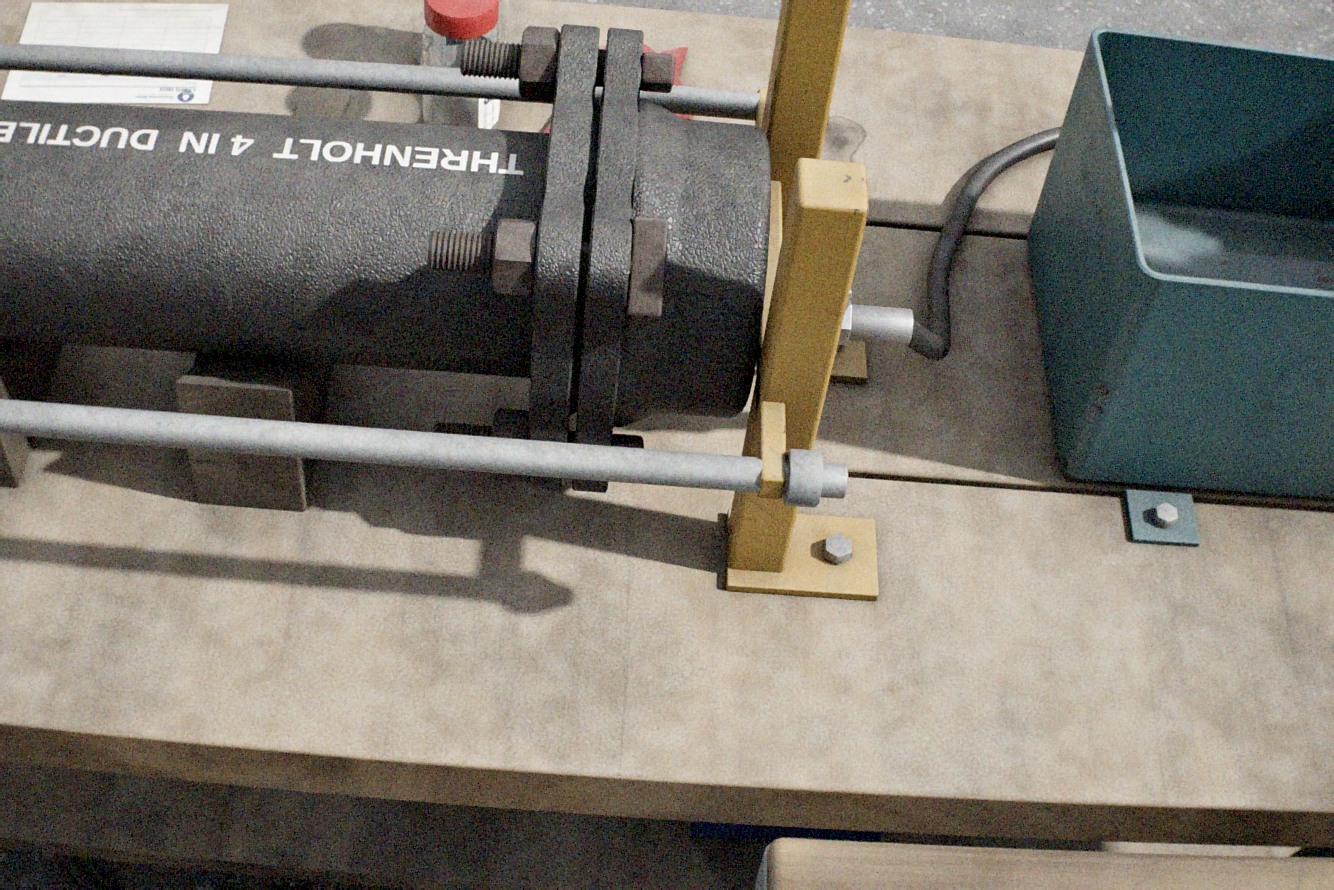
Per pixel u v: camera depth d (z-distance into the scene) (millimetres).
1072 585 962
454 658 903
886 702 907
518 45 879
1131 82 1023
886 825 902
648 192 822
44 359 973
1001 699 914
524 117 1160
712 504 977
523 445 810
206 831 1274
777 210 918
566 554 948
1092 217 966
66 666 879
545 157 852
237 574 923
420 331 851
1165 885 635
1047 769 889
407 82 965
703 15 1242
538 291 788
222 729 865
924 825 901
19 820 1263
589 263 782
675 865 1291
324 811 1294
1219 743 906
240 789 1298
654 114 855
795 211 747
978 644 934
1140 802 882
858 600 945
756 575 943
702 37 1227
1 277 833
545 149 857
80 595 906
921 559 965
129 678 878
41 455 959
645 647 916
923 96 1207
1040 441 1024
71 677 875
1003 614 947
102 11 1196
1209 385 932
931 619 941
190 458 918
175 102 1143
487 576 935
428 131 864
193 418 804
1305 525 1002
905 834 1321
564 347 827
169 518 941
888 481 997
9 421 797
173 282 835
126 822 1272
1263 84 1018
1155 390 936
